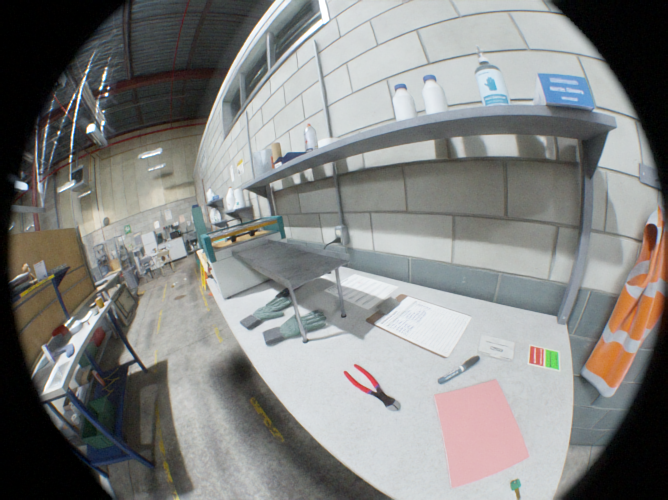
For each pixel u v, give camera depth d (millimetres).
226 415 1031
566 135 215
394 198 832
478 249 625
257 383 1370
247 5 1632
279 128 1269
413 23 398
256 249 986
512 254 527
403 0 340
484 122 321
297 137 1159
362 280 995
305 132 854
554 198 358
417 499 137
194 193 7030
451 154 587
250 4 1618
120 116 2988
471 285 681
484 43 283
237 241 1056
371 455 249
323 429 321
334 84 809
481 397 293
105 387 681
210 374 1429
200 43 2283
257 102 1389
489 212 557
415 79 544
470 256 657
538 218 423
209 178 3735
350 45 636
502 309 556
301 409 375
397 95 491
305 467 702
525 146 380
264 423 1006
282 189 1491
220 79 4372
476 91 415
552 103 147
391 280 948
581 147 200
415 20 383
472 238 632
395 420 318
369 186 906
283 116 1192
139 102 3080
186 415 943
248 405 1148
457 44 354
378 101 698
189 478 442
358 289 913
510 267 543
